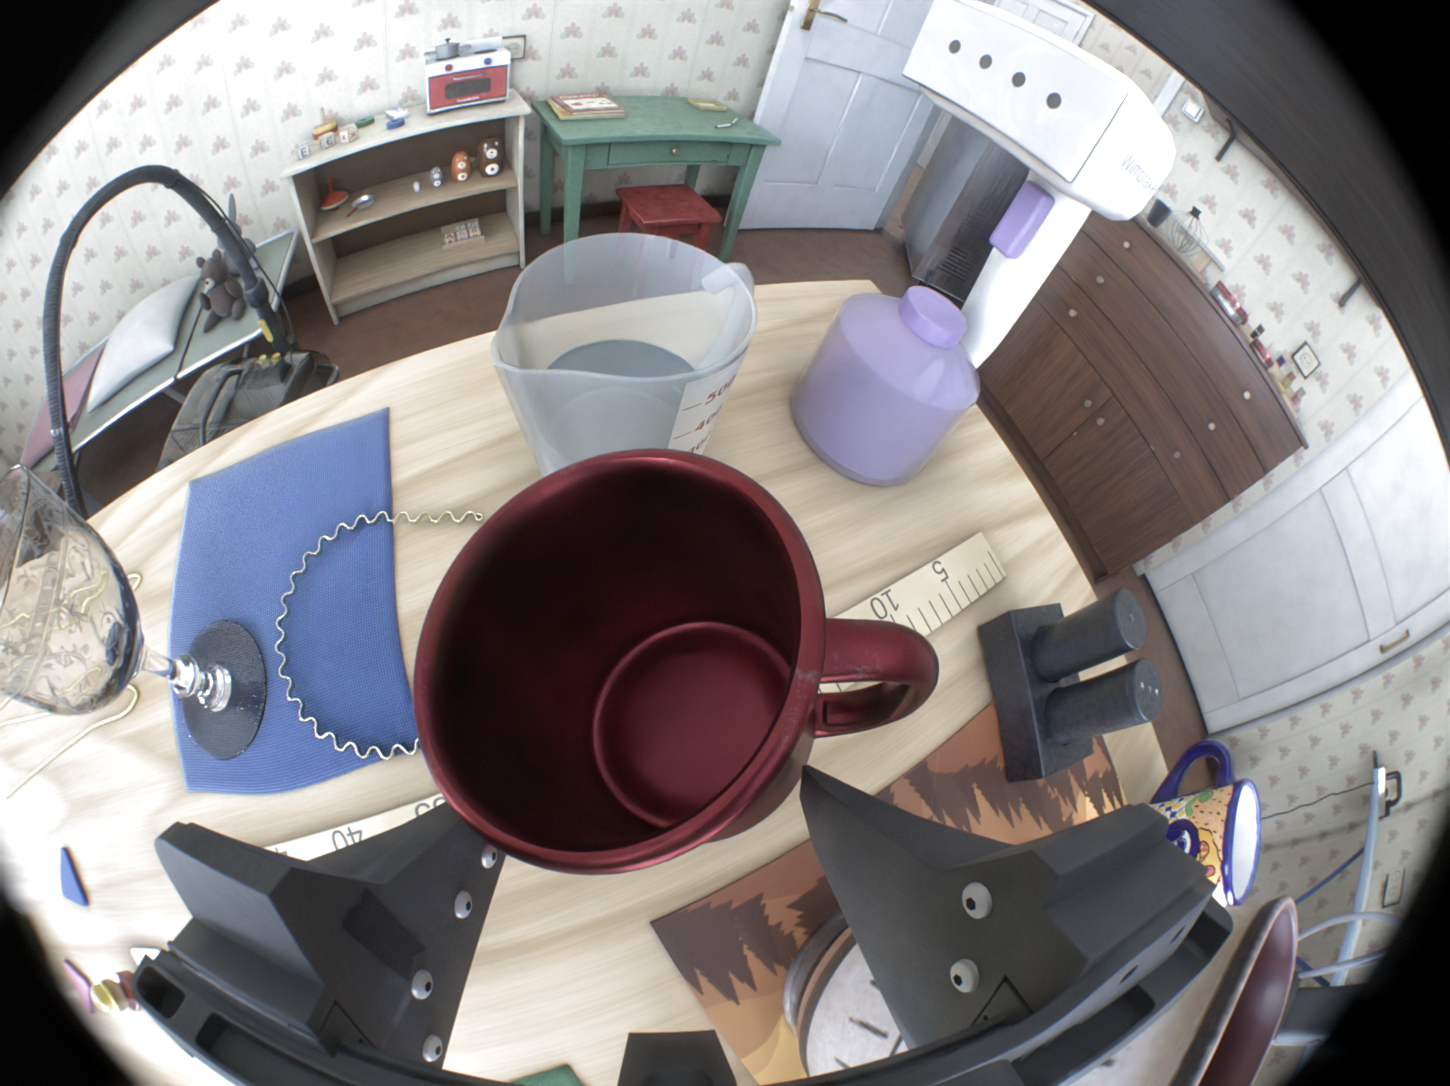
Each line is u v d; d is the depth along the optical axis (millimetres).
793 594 86
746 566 125
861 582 267
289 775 155
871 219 2058
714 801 67
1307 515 758
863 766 221
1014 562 301
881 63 1207
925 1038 50
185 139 460
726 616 168
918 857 65
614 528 130
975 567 284
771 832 199
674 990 156
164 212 584
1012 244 188
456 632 107
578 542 130
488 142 1057
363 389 254
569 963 154
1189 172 716
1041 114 95
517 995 140
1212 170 631
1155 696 163
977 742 235
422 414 256
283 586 192
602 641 162
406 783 173
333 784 162
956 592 272
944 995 50
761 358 330
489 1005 134
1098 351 1124
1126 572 1475
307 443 228
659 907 174
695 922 172
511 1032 129
